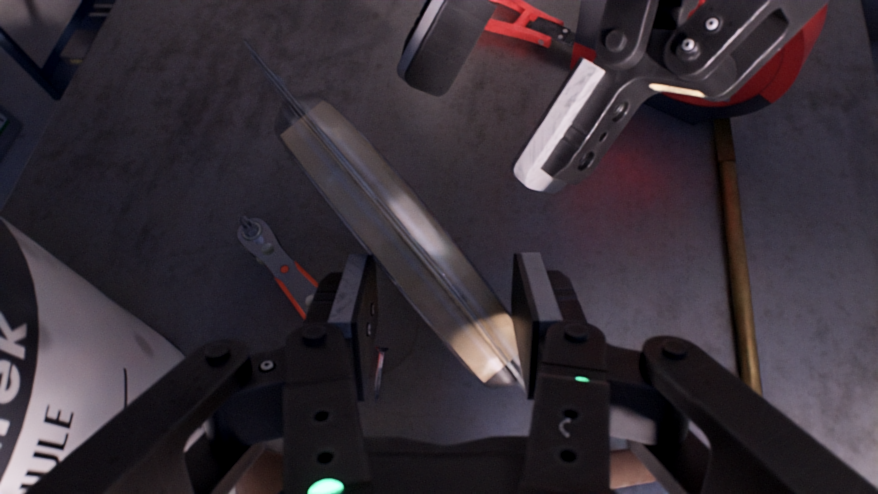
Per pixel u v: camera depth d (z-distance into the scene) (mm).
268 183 400
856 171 367
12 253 199
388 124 413
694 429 309
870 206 356
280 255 360
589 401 95
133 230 392
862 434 300
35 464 187
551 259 358
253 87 439
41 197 411
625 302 342
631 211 368
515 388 326
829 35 416
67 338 211
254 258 375
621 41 146
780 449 91
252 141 417
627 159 384
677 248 354
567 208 372
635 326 336
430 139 404
